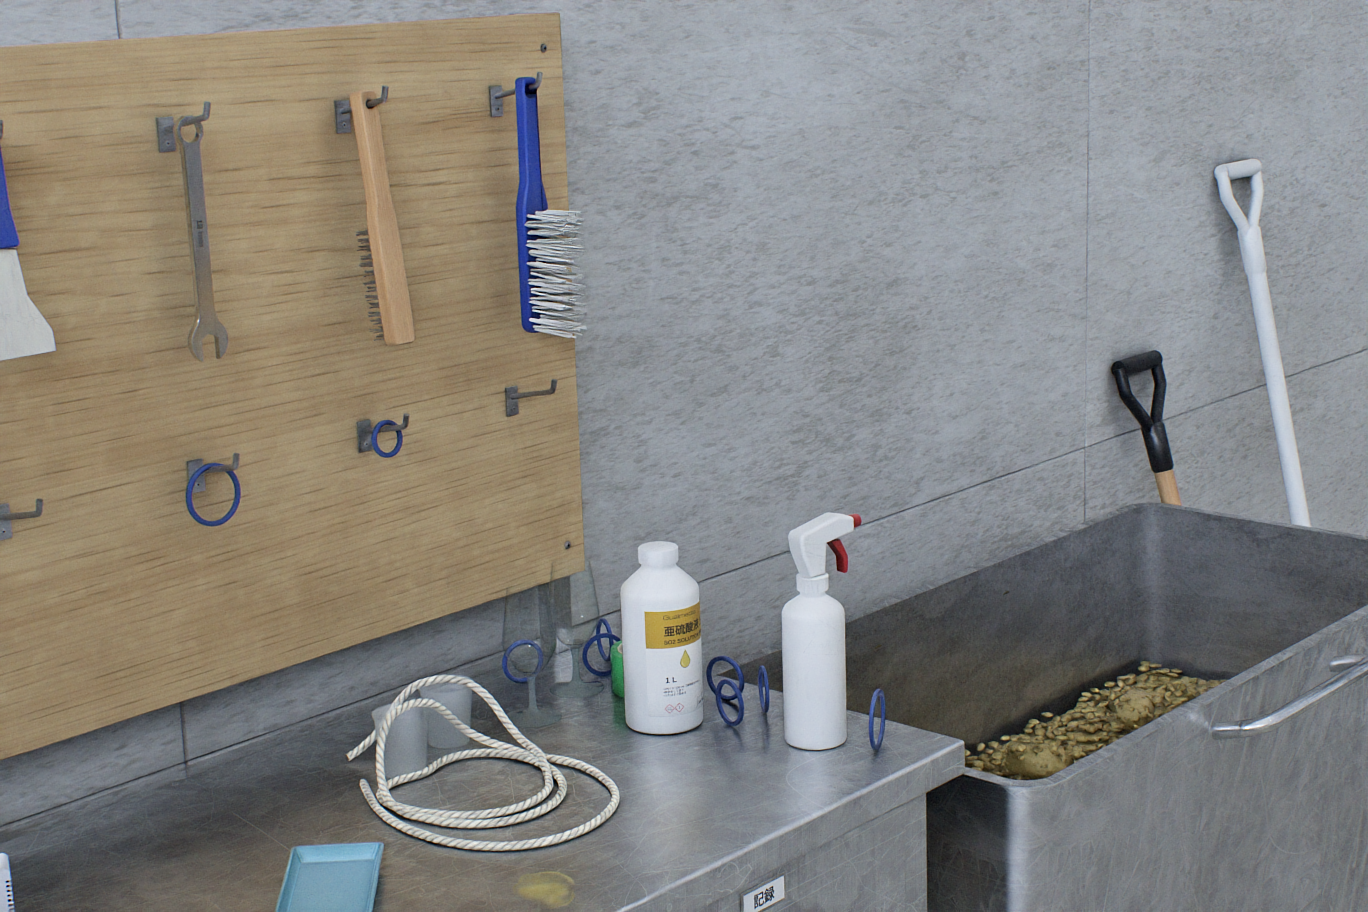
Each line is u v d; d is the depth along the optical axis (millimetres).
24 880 2126
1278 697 2905
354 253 2409
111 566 2227
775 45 3011
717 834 2180
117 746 2352
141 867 2147
